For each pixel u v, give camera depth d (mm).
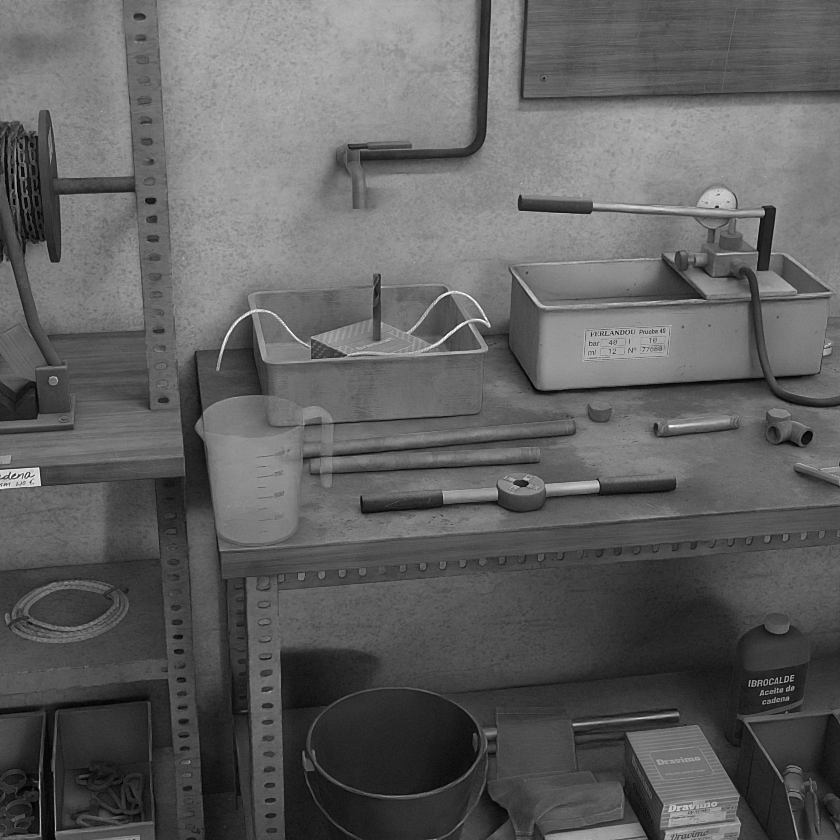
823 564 2618
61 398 1877
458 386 1994
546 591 2531
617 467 1884
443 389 1991
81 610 2208
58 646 2120
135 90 1744
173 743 2159
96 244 2121
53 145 1957
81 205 2093
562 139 2184
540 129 2171
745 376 2130
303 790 2324
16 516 2283
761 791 2260
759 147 2249
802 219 2315
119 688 2454
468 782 2038
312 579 1749
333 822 2022
